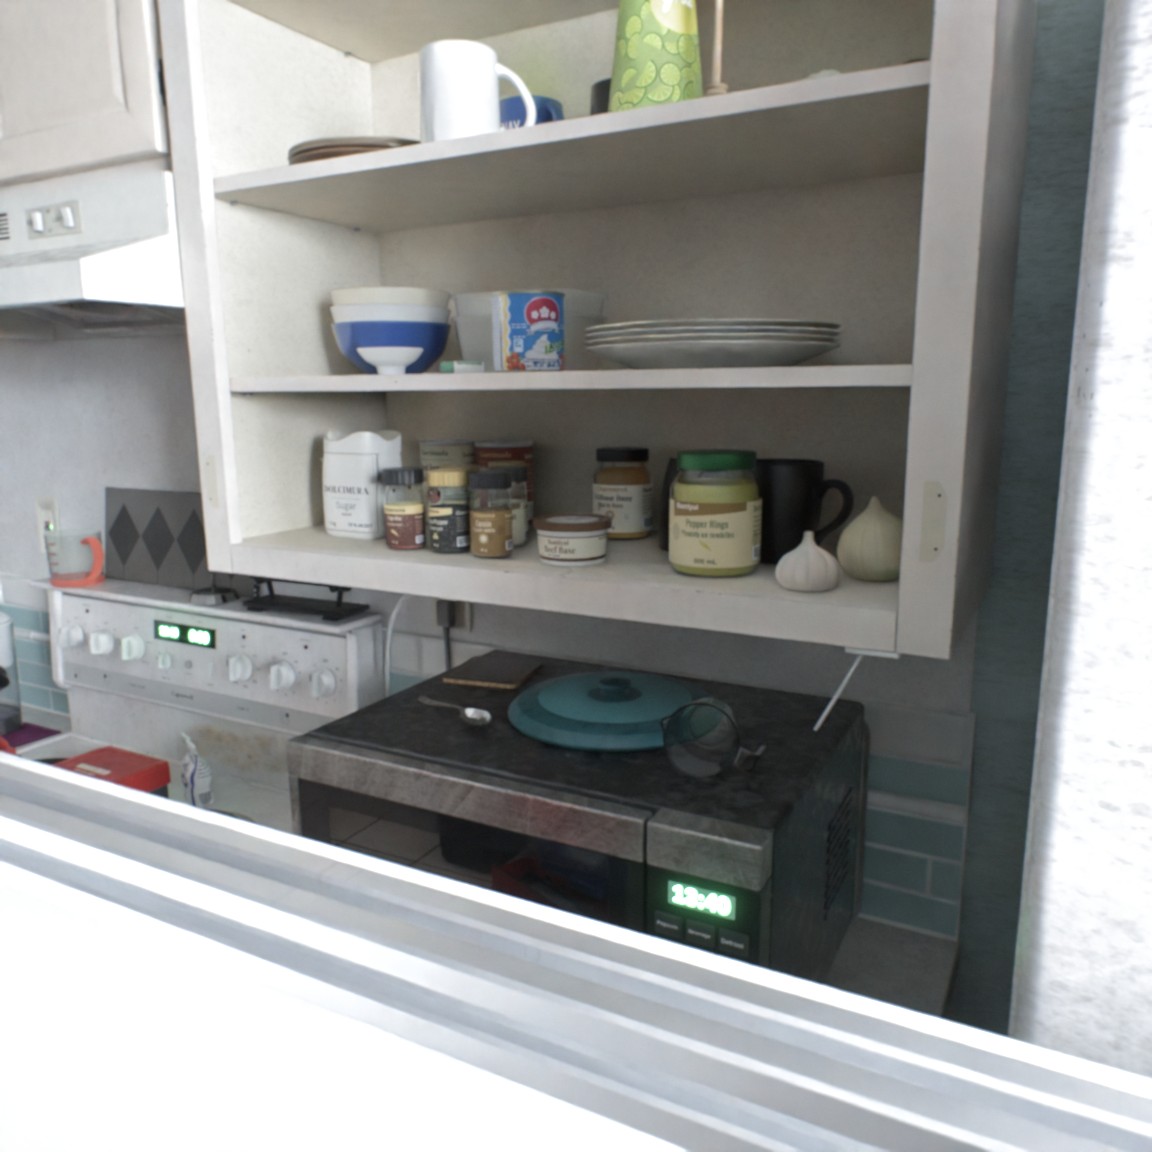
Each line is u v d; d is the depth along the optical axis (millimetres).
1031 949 358
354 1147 323
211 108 1063
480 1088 290
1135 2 290
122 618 1660
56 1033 403
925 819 1094
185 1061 361
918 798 1095
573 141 845
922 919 1117
